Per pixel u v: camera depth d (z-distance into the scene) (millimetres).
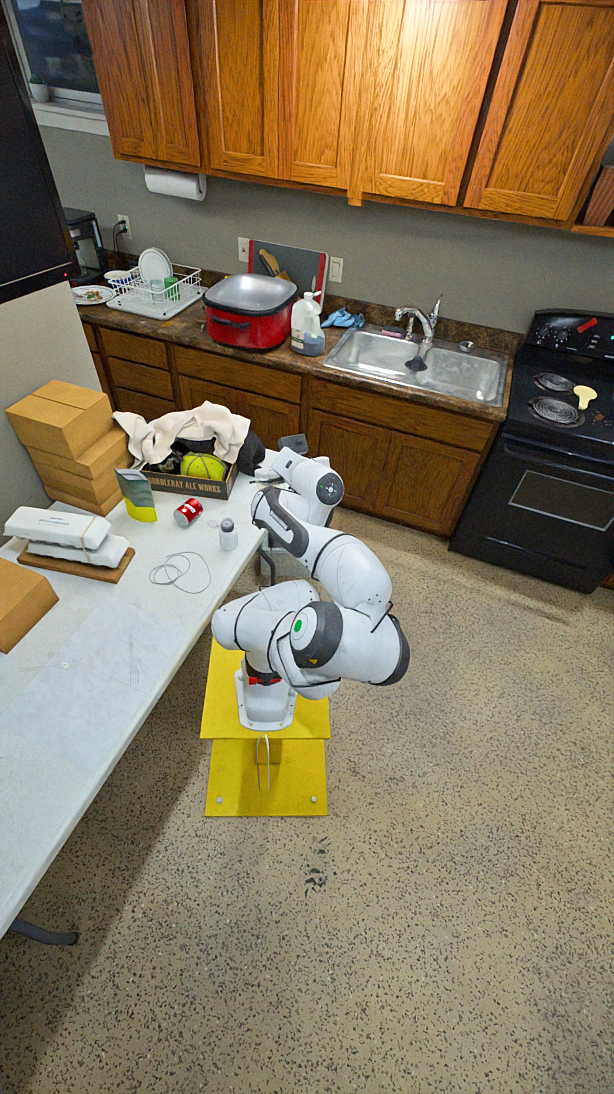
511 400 1968
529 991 1378
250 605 964
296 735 1167
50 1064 1233
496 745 1852
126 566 1446
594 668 2117
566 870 1582
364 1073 1252
